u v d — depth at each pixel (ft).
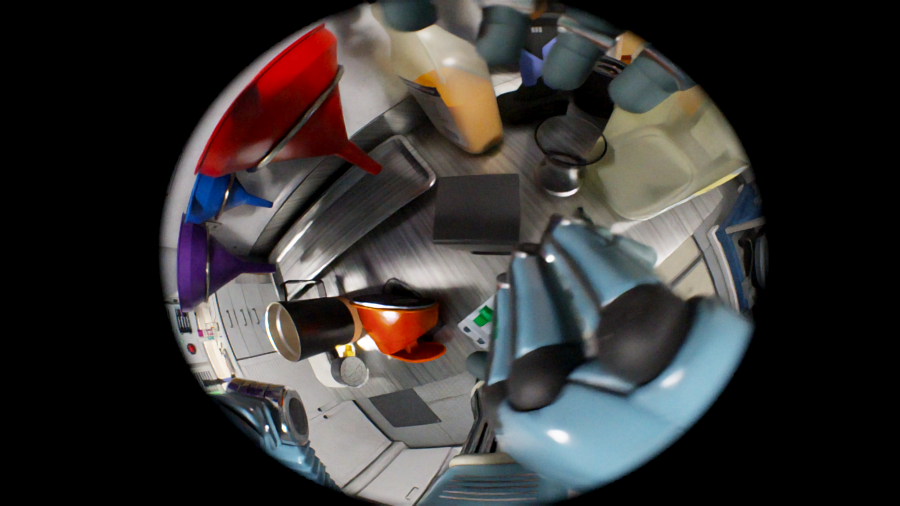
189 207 0.224
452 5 0.274
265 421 0.241
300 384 3.386
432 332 0.800
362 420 3.909
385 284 0.871
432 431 3.803
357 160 0.626
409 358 0.647
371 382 0.857
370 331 0.695
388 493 1.462
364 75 0.509
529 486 0.415
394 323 0.648
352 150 0.577
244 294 3.531
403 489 1.667
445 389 3.852
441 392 3.866
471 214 0.433
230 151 0.183
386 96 0.664
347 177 0.931
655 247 0.609
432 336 0.799
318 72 0.207
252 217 0.784
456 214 0.441
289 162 0.689
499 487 0.455
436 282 0.815
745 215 1.623
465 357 0.757
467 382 3.755
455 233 0.438
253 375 2.440
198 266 0.368
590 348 3.240
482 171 0.809
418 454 3.250
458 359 0.763
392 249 0.879
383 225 0.903
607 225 0.670
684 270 2.824
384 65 0.502
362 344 0.883
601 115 0.670
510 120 0.780
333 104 0.340
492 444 0.923
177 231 0.372
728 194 2.362
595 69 0.434
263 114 0.178
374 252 0.902
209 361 1.917
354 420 3.718
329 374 0.845
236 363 2.210
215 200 0.345
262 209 0.797
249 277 6.430
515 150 0.782
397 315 0.643
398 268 0.863
